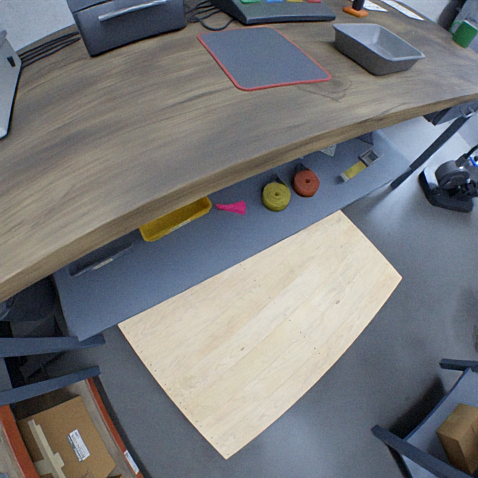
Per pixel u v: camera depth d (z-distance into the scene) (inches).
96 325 31.44
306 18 15.01
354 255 41.65
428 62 15.60
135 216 8.76
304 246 41.79
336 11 18.02
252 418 31.32
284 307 37.84
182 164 9.01
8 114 9.73
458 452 21.67
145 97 10.54
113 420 33.22
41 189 8.40
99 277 34.06
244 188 40.86
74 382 27.91
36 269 7.74
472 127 71.29
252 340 35.77
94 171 8.78
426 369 38.30
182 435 33.35
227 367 34.10
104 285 33.68
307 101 10.90
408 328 41.49
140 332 35.19
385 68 11.98
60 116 10.07
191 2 16.65
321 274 40.10
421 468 24.19
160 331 35.48
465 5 25.33
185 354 34.46
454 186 48.03
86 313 31.93
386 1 24.24
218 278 39.05
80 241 8.05
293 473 31.28
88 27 10.11
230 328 36.29
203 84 11.02
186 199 9.67
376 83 12.41
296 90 11.21
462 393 28.77
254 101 10.62
